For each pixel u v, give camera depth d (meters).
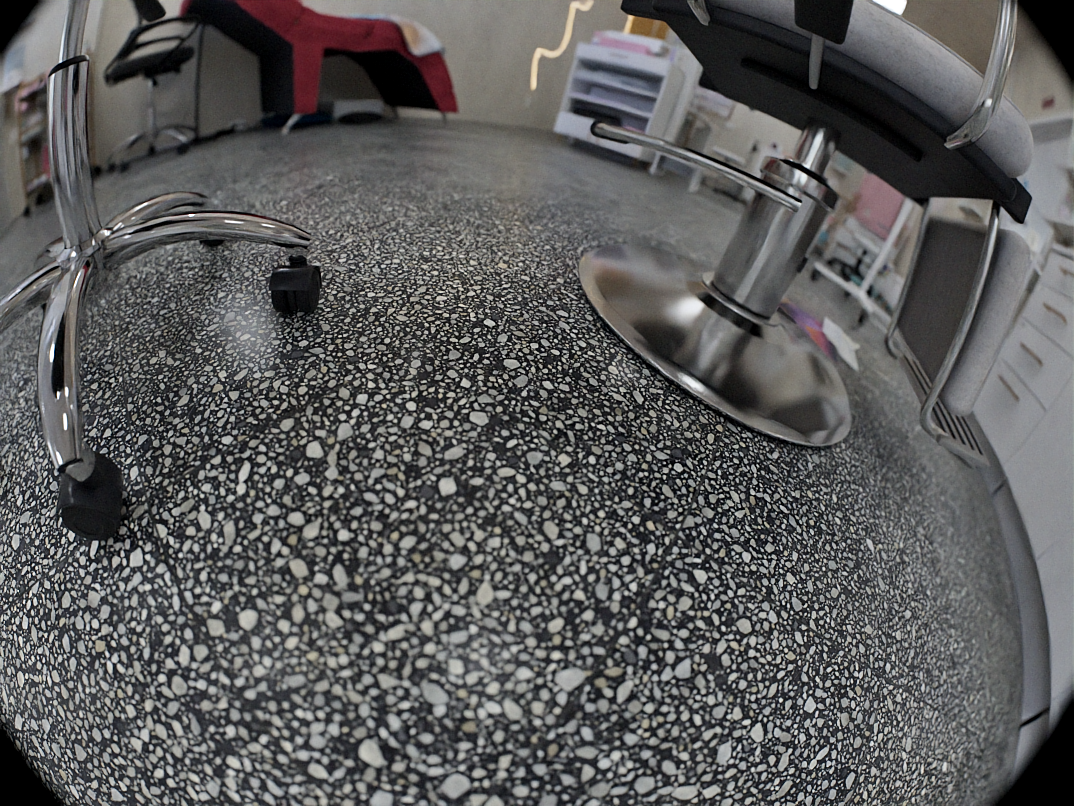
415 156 1.121
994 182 0.115
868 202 2.751
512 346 0.408
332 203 0.640
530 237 0.680
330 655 0.159
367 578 0.201
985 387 0.647
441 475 0.271
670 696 0.178
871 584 0.259
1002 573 0.278
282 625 0.161
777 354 0.485
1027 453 0.358
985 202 0.999
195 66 1.009
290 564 0.190
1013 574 0.274
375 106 2.003
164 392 0.243
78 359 0.126
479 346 0.395
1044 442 0.293
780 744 0.145
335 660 0.158
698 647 0.206
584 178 1.410
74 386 0.116
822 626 0.222
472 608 0.205
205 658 0.125
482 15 2.216
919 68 0.113
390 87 1.990
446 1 1.899
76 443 0.109
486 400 0.339
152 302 0.318
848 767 0.113
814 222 0.403
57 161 0.091
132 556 0.142
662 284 0.558
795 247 0.434
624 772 0.137
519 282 0.526
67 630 0.073
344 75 1.870
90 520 0.121
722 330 0.487
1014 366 0.497
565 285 0.553
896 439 0.508
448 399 0.329
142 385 0.237
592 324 0.485
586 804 0.120
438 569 0.218
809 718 0.158
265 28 0.884
